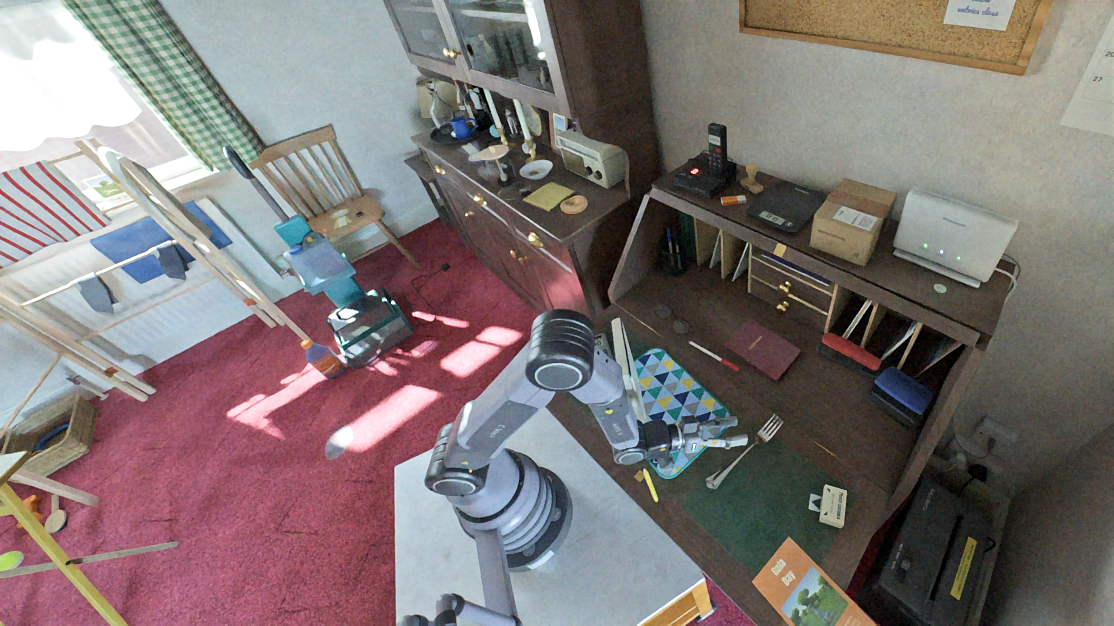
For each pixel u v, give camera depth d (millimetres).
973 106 733
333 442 1613
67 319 1644
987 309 712
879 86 833
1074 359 833
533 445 1000
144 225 1731
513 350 1953
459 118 1844
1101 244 698
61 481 1508
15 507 960
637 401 788
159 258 1707
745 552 679
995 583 984
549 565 795
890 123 858
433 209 2873
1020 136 705
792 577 644
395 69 2383
